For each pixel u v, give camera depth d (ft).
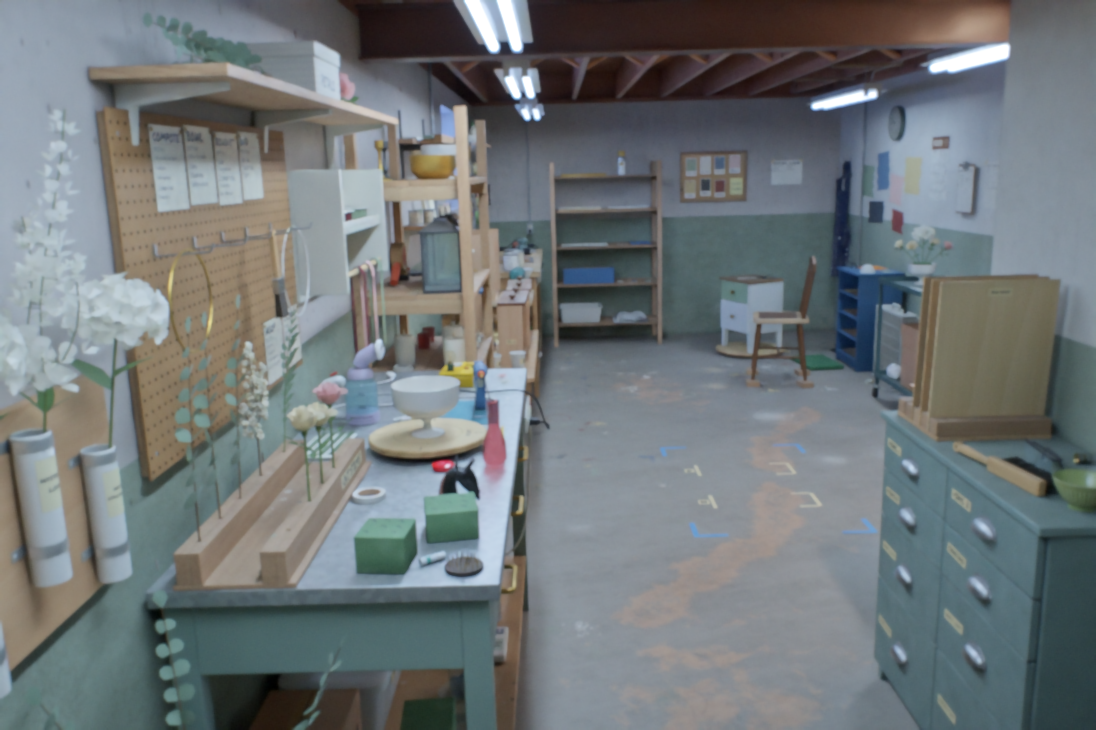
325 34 9.635
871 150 24.813
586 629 10.450
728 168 27.585
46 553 3.848
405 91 14.860
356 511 6.179
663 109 27.258
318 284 8.223
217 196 6.200
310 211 8.088
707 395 20.927
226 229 6.354
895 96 22.986
